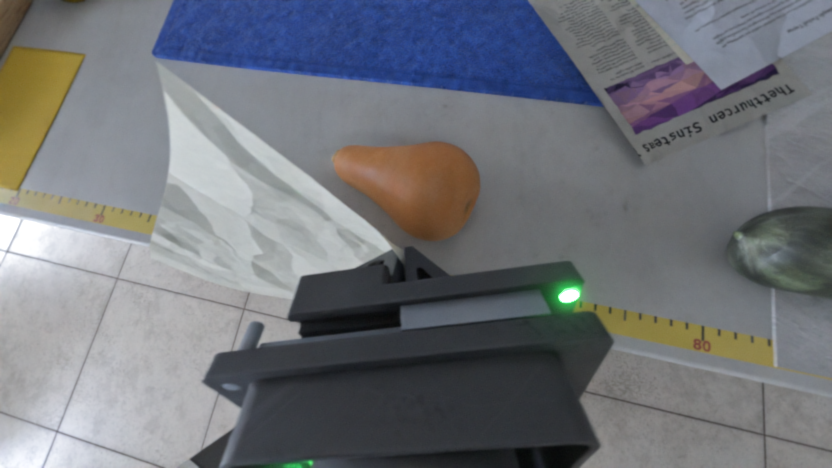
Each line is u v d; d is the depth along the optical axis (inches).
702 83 8.81
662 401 33.90
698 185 8.39
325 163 9.73
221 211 6.91
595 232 8.39
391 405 2.52
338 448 2.34
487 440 2.20
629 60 9.23
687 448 32.71
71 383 41.41
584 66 9.23
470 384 2.53
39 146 11.08
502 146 9.24
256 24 11.11
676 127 8.70
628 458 33.05
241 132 3.84
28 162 10.96
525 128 9.29
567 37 9.58
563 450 2.82
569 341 2.53
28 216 10.46
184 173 5.96
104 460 38.70
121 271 44.41
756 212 8.08
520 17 10.01
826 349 7.16
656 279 7.97
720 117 8.57
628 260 8.14
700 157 8.55
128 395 40.24
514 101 9.53
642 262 8.09
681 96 8.78
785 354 7.22
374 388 2.65
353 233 5.88
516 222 8.68
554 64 9.49
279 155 3.94
